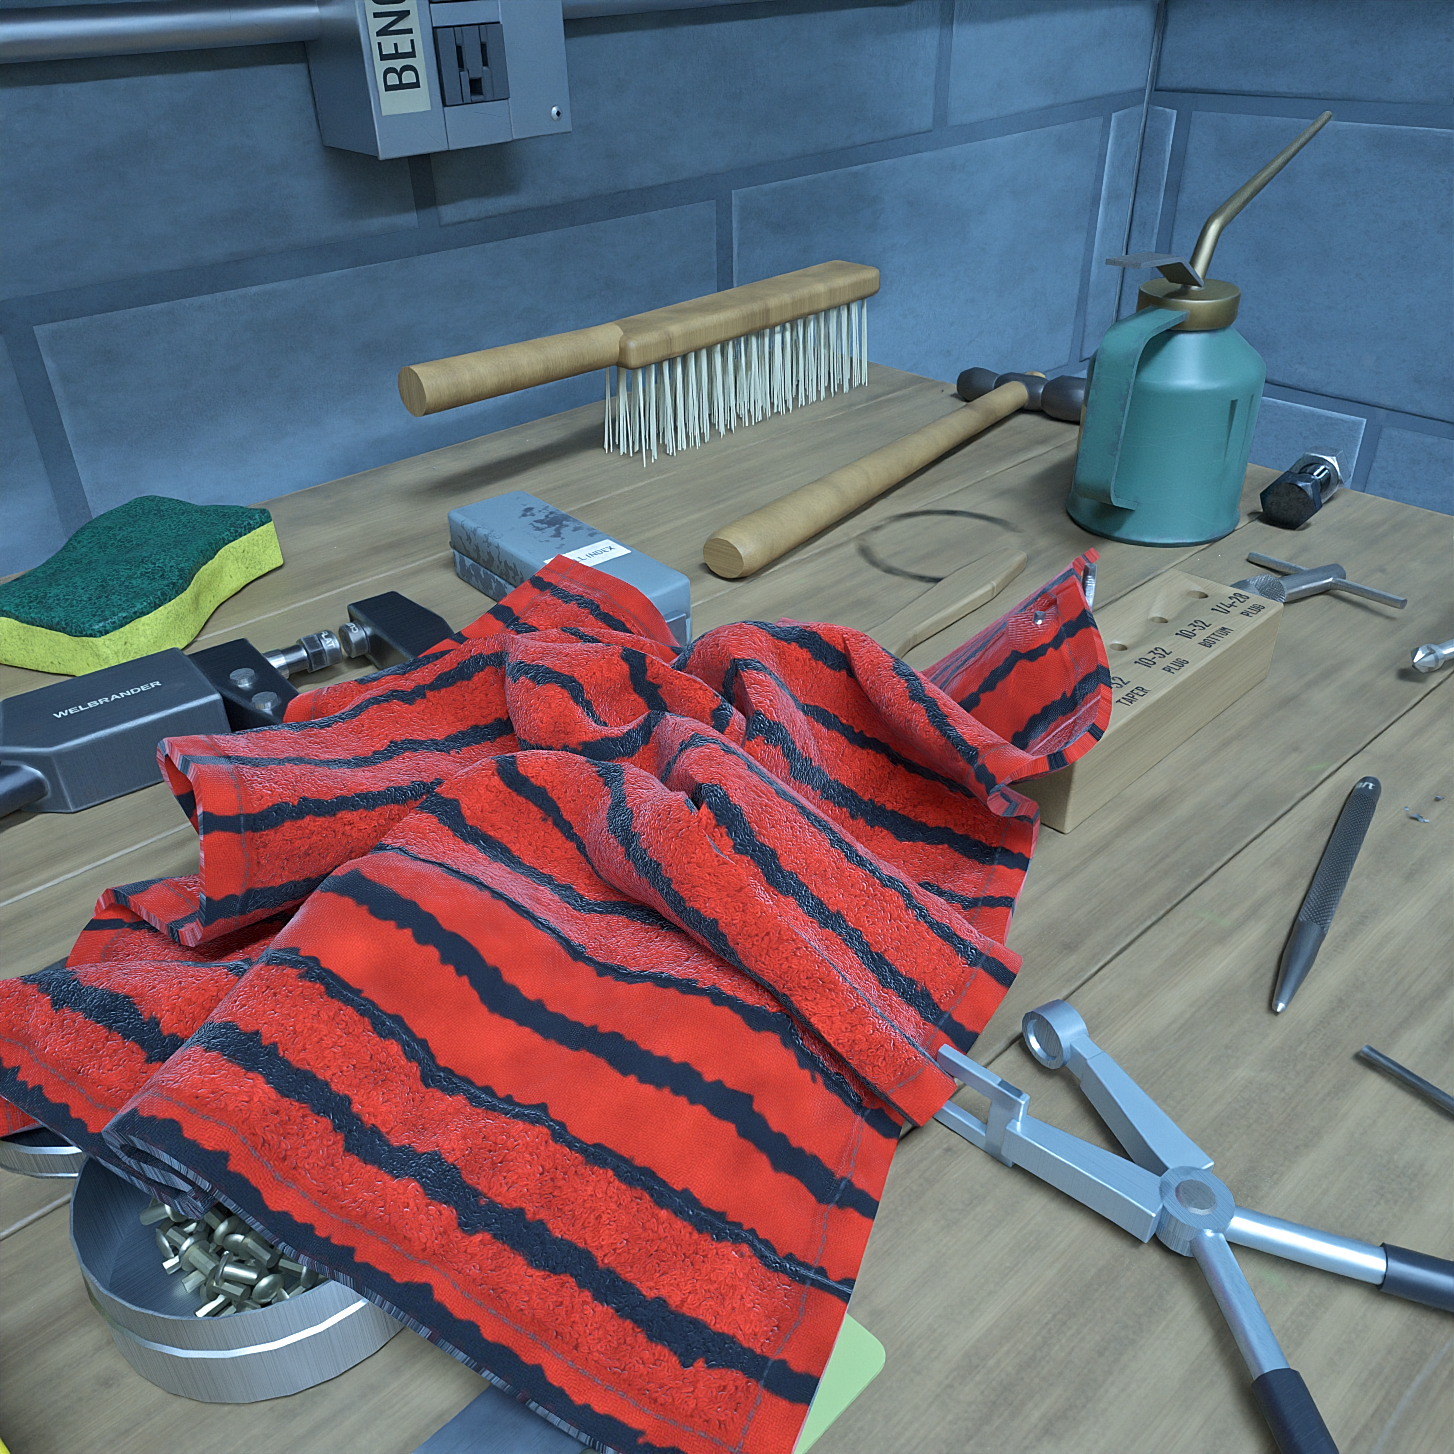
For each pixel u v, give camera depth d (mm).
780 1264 257
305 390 633
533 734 344
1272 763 417
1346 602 510
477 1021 277
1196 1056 313
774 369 712
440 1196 248
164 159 552
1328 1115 298
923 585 532
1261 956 342
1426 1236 271
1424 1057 312
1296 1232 258
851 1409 242
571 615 453
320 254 613
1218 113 979
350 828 330
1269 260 990
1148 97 1019
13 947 357
